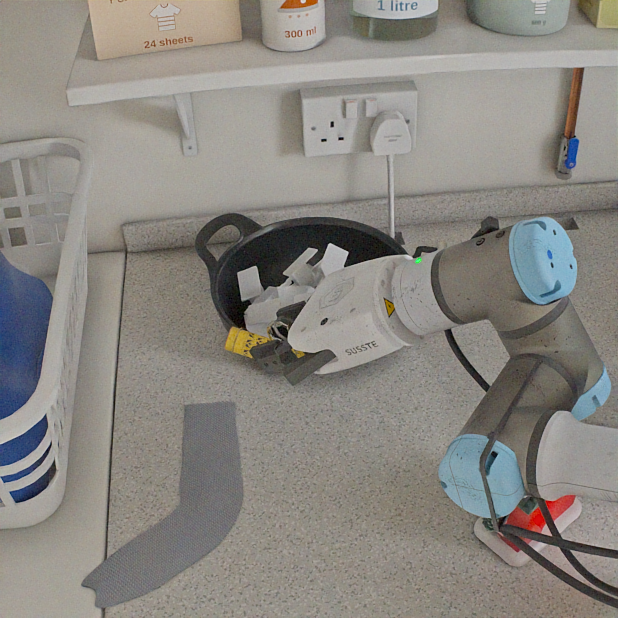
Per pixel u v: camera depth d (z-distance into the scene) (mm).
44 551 817
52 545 823
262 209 1167
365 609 764
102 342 1044
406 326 683
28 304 990
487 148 1145
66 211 1133
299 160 1125
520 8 728
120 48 736
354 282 737
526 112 1112
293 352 779
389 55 721
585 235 1176
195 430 930
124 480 884
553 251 601
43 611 765
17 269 1023
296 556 811
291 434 927
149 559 806
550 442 547
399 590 778
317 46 739
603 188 1195
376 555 808
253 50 738
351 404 957
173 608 769
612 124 1138
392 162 1090
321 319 719
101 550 819
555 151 1159
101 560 810
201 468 890
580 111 1119
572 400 615
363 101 1042
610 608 748
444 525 831
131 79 705
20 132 1043
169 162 1103
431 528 829
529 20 736
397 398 961
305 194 1163
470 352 1011
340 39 749
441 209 1190
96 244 1176
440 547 812
